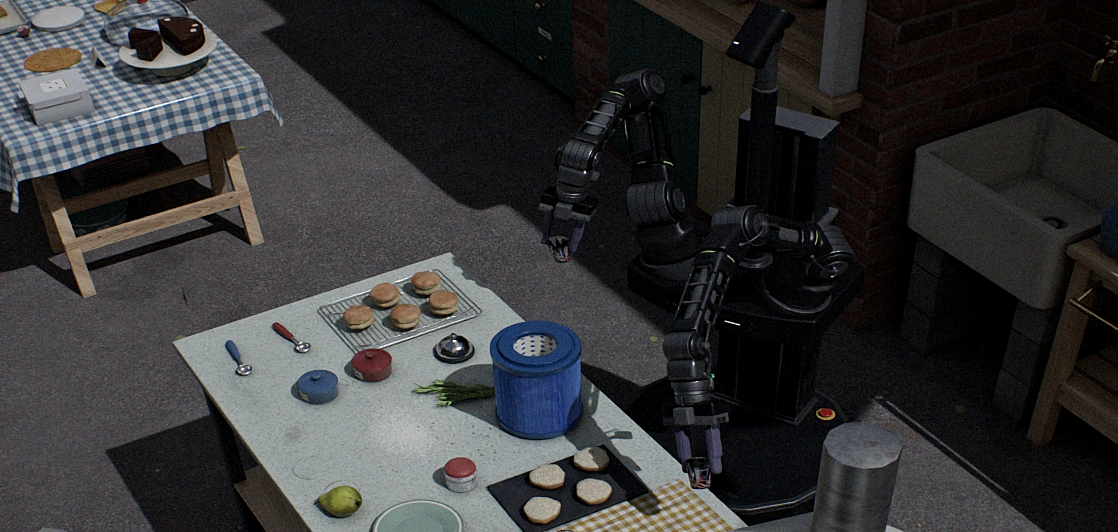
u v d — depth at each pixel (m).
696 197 4.961
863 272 3.399
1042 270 3.714
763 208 3.297
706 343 2.738
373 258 4.881
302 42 6.189
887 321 4.558
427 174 5.303
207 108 4.450
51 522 3.893
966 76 4.032
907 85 3.931
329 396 3.199
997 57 4.055
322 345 3.377
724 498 3.615
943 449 4.080
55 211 4.553
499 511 2.934
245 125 5.622
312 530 2.896
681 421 2.736
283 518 3.594
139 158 5.313
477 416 3.169
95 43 4.718
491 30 5.909
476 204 5.136
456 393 3.208
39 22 4.807
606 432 3.121
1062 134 4.108
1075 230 3.642
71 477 4.038
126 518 3.906
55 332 4.580
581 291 4.712
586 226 5.013
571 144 3.140
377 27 6.289
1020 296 3.826
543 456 3.063
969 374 4.343
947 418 4.186
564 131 5.534
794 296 3.216
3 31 4.788
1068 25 4.099
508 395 3.037
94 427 4.209
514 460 3.055
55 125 4.280
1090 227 3.652
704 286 2.815
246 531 3.858
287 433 3.132
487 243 4.940
